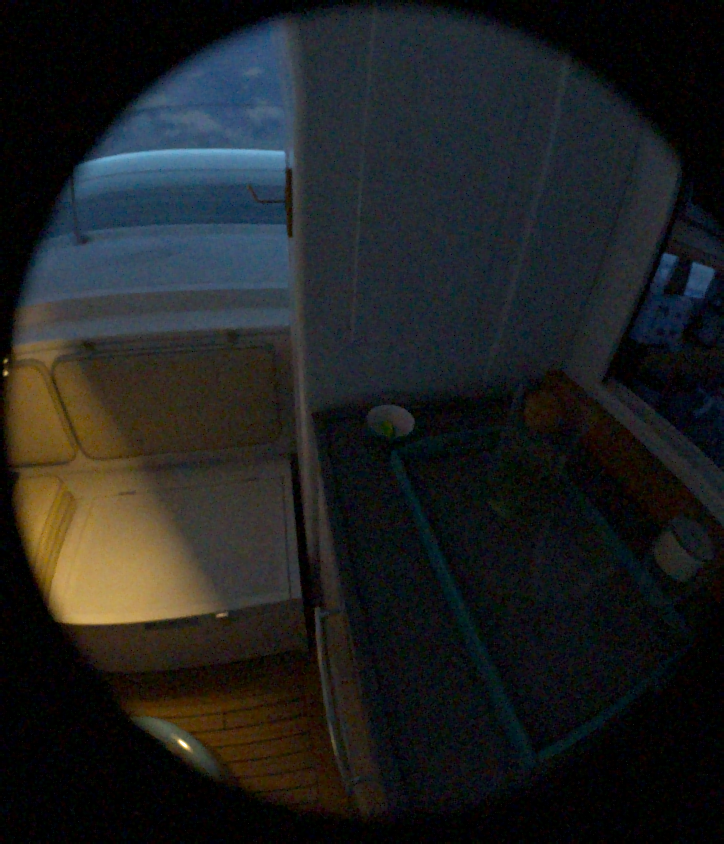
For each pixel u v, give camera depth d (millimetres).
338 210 501
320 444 605
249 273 1203
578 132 502
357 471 577
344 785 378
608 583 446
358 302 587
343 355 645
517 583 439
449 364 730
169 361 942
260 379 1054
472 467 604
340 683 709
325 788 827
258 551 991
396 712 321
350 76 404
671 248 724
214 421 1078
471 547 477
